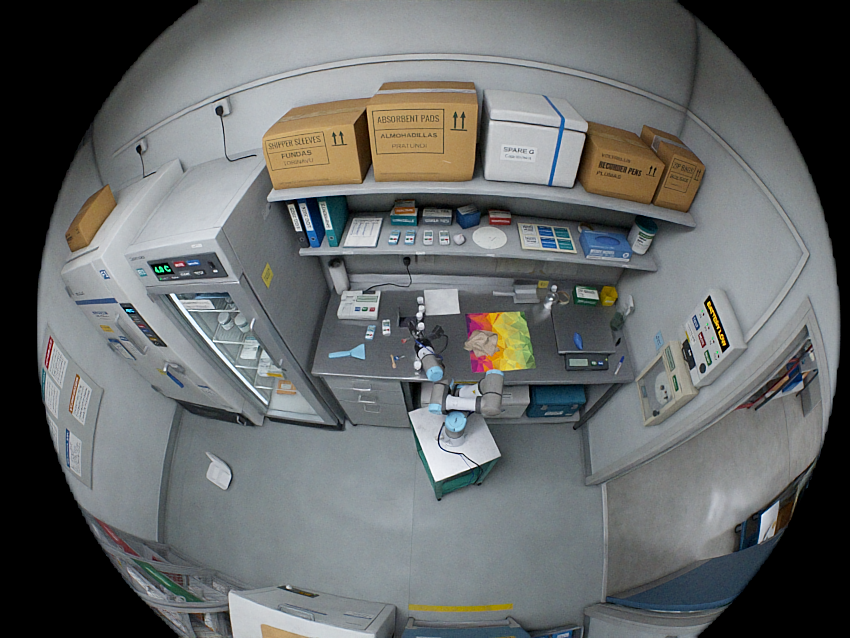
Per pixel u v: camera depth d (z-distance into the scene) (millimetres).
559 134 939
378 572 1844
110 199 958
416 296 1965
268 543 1890
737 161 731
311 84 1055
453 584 1801
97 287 928
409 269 1975
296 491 2151
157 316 1226
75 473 776
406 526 2049
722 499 1890
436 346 1781
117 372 1590
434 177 1104
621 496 2090
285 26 792
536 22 810
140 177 1158
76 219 790
